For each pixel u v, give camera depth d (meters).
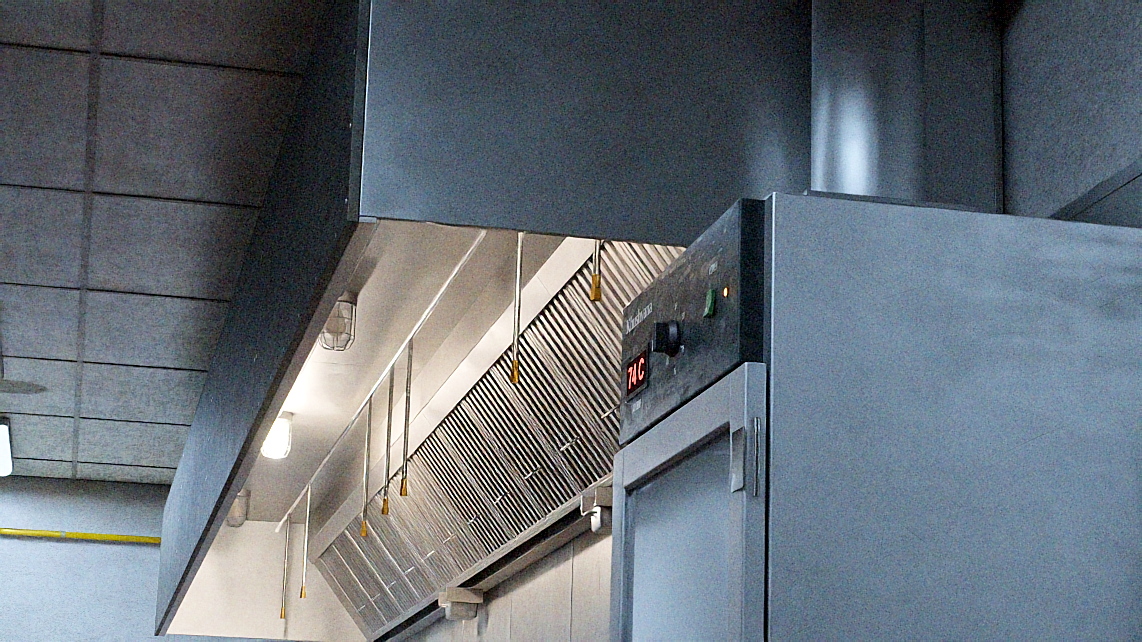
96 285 7.783
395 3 3.739
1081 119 3.631
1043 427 2.602
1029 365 2.616
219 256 7.356
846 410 2.552
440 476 7.755
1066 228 2.666
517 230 3.703
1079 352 2.634
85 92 5.800
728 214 2.660
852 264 2.594
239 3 5.166
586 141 3.759
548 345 5.929
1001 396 2.599
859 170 3.630
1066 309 2.642
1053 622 2.551
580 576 6.975
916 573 2.527
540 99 3.758
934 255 2.620
